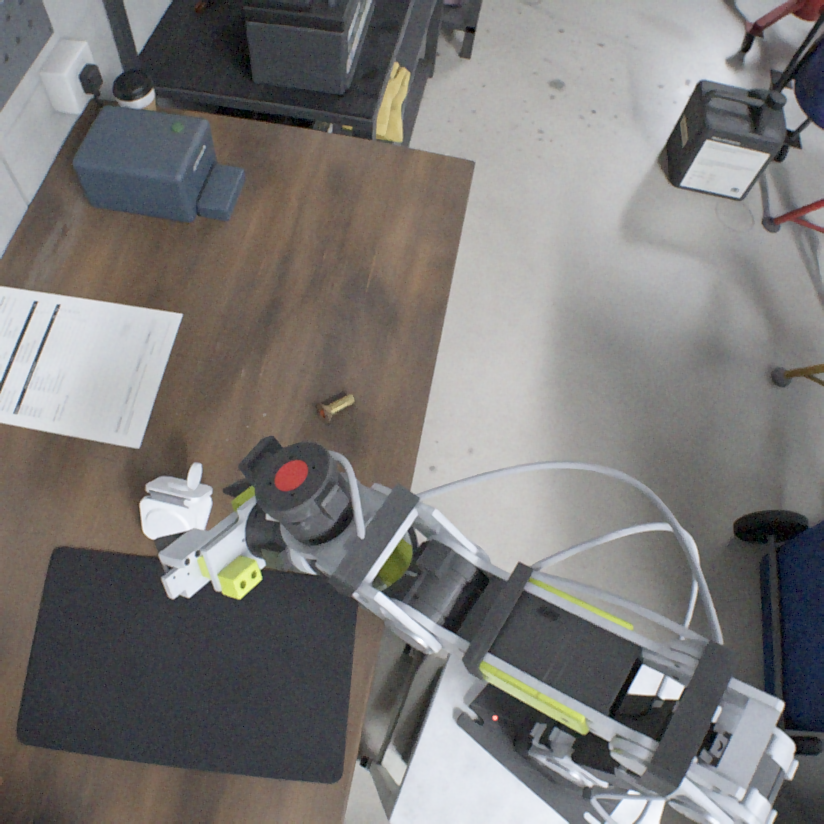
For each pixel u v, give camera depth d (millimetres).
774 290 2237
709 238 2294
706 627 1793
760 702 396
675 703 513
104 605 835
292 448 519
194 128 998
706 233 2301
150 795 762
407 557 569
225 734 792
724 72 2654
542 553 1837
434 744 794
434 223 1097
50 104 1047
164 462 916
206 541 577
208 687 811
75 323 981
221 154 1121
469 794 775
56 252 1026
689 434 2004
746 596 1833
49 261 1019
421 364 1000
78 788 756
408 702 1465
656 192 2351
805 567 1625
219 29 1312
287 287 1031
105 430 924
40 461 901
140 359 967
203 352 981
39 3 913
